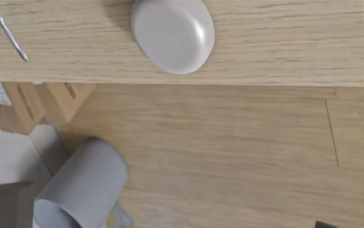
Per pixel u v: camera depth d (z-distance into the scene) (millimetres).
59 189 1645
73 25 355
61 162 1925
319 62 281
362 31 258
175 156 1655
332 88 1225
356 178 1355
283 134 1384
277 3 271
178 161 1663
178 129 1571
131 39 337
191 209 1786
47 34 373
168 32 298
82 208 1630
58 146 1910
